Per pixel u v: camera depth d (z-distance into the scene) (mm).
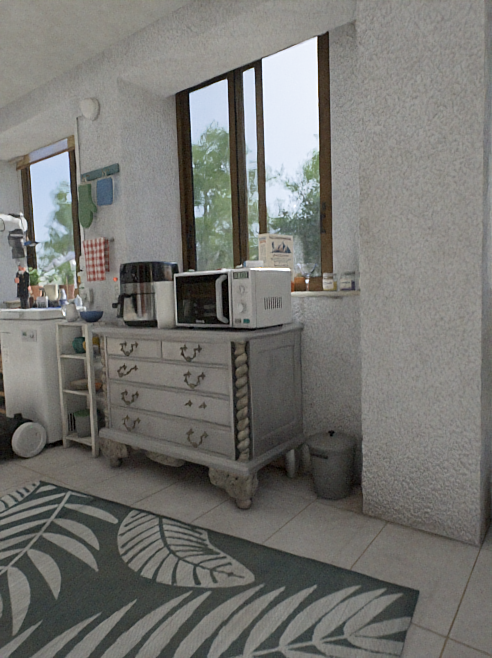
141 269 2251
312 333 2202
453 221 1570
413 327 1681
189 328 2145
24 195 4090
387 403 1766
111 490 2164
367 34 1688
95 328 2585
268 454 2003
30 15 2238
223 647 1181
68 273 3478
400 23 1616
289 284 2094
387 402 1766
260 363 1966
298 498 2015
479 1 1468
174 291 2146
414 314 1676
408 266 1672
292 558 1560
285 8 1974
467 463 1609
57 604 1369
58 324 2717
